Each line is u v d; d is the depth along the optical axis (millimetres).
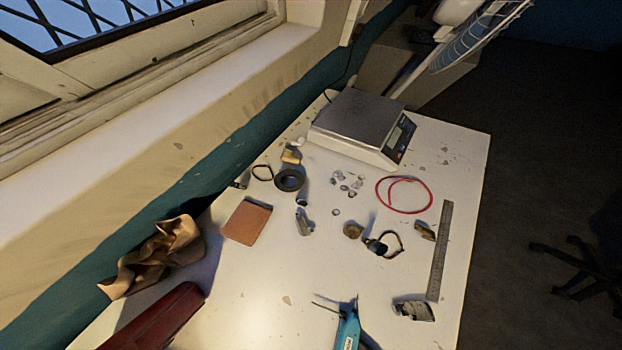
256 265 318
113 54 197
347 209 372
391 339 265
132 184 206
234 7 279
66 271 205
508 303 822
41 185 167
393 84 1024
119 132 203
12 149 169
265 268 315
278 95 377
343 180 409
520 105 1557
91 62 187
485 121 1455
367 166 429
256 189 398
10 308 177
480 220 1026
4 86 164
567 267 897
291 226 354
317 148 459
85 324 308
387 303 288
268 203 380
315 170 424
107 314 283
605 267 814
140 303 290
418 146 460
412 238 340
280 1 319
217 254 328
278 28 350
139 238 283
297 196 388
